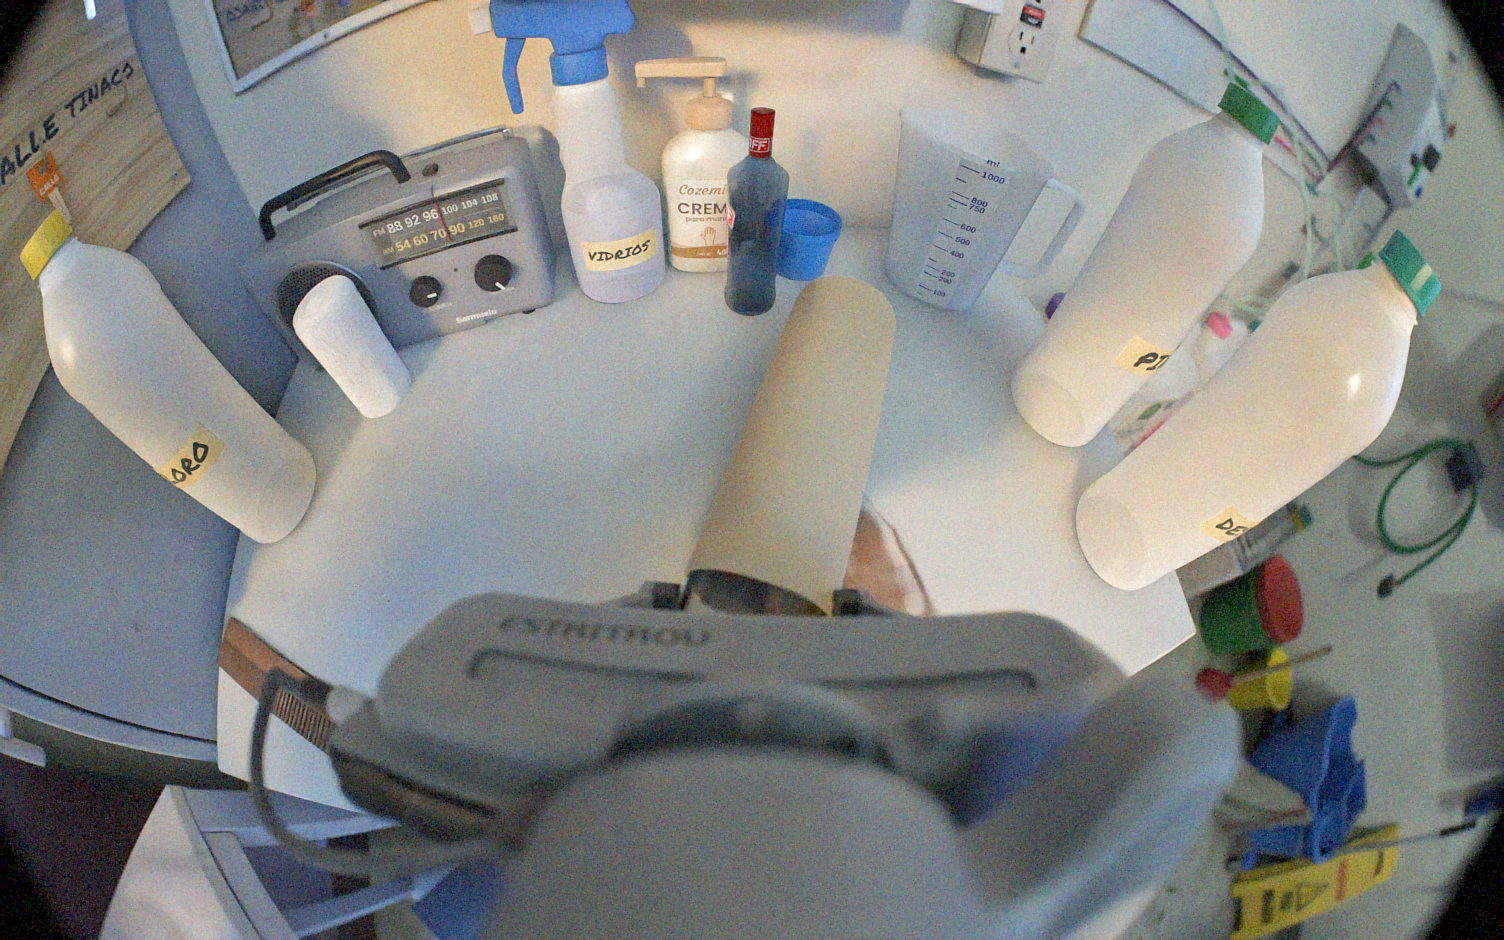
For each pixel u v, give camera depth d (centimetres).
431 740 7.5
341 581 22.7
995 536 26.9
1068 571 25.7
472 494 26.6
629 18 18.9
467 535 25.2
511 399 30.4
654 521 26.5
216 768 39.5
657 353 33.0
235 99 15.3
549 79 26.5
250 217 23.9
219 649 19.2
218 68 12.1
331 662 20.0
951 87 31.0
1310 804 37.4
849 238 42.1
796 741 8.0
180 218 15.4
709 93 25.8
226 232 21.3
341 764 6.7
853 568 25.5
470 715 7.9
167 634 14.3
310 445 27.5
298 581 22.1
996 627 12.7
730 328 34.6
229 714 16.2
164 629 14.2
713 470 28.3
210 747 14.9
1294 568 81.3
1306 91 18.7
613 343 33.3
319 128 22.0
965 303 36.7
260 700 7.6
